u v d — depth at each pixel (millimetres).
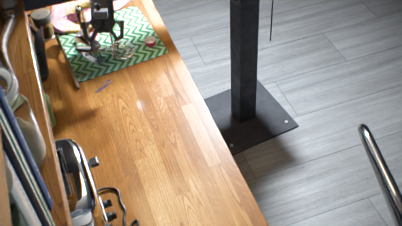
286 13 3582
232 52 2611
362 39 3356
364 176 2622
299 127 2865
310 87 3076
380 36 3369
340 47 3311
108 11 1696
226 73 3192
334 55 3261
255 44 2537
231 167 1547
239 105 2794
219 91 3086
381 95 3005
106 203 1400
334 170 2656
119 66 1877
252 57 2587
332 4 3630
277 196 2563
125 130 1667
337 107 2955
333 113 2925
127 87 1804
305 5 3636
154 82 1815
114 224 1431
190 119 1687
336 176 2630
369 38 3360
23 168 554
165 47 1939
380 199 2525
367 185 2584
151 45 1938
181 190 1498
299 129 2855
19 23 1081
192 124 1672
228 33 3459
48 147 845
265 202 2542
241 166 2699
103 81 1830
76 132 1670
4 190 367
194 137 1634
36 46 1822
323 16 3540
